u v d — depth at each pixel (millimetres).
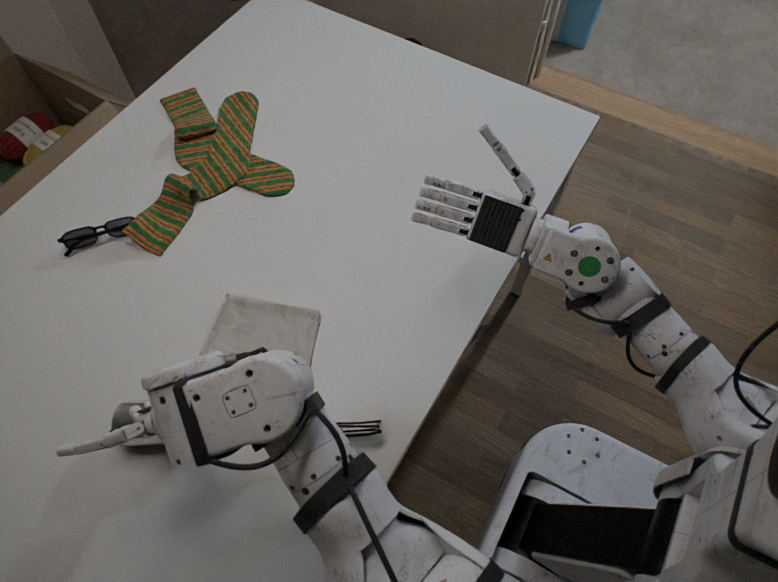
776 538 466
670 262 1912
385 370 929
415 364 935
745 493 577
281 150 1160
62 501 829
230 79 1262
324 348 948
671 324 800
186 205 1077
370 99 1233
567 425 1261
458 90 1247
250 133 1173
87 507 825
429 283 1009
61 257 1033
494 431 1632
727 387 776
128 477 846
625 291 815
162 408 561
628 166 2117
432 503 1536
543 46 2222
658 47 2442
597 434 1248
